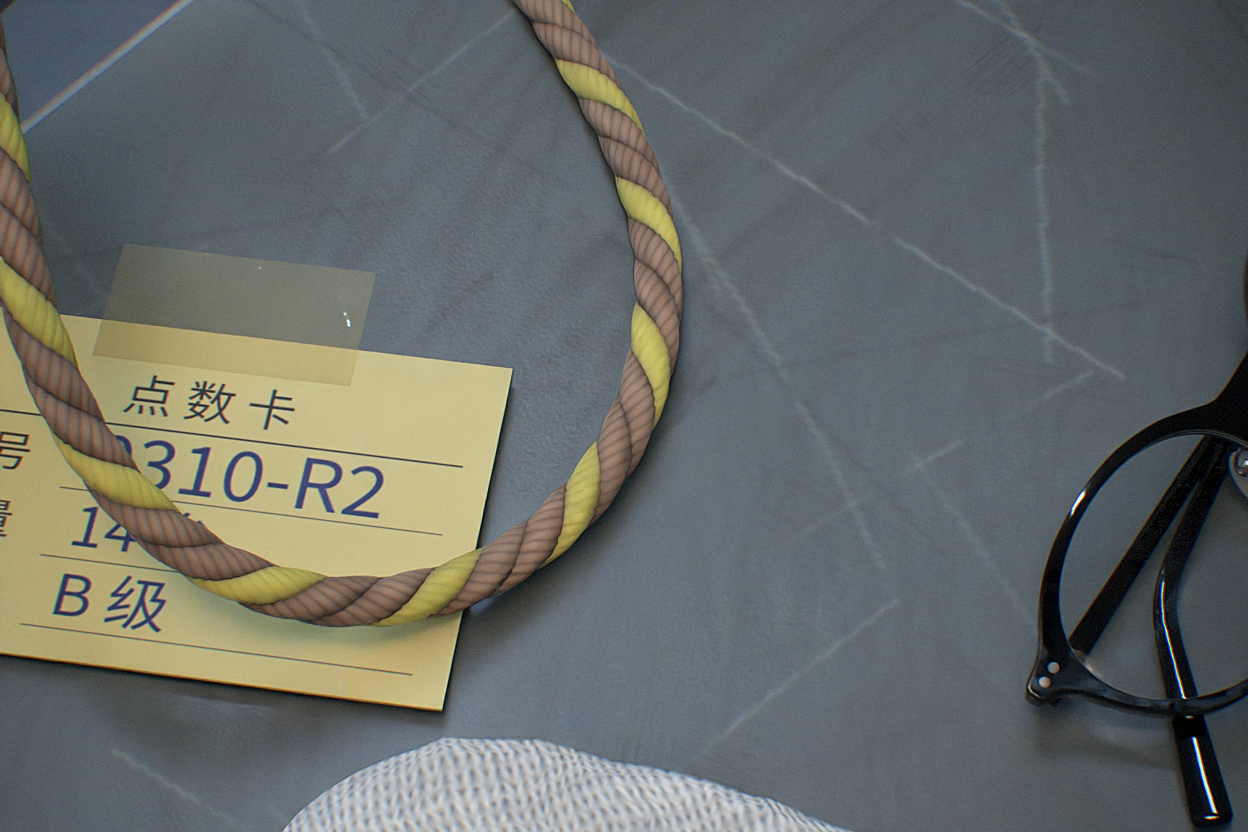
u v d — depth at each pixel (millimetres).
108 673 573
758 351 604
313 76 640
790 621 575
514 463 593
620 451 580
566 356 605
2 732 568
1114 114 630
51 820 559
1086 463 590
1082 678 551
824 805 556
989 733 563
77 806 560
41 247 519
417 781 549
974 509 586
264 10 649
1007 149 626
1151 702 550
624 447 581
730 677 570
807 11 645
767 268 614
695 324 608
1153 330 604
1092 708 565
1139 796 556
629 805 545
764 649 572
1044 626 553
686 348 605
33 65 1185
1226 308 606
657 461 593
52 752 566
